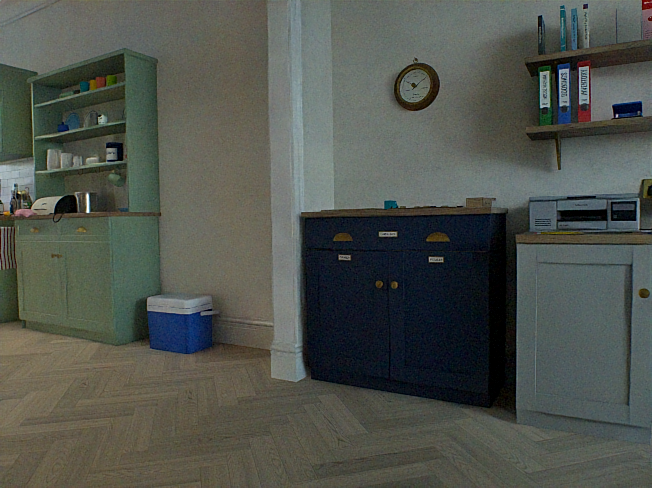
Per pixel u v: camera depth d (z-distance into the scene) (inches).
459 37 96.24
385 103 104.74
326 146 108.91
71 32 158.15
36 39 168.46
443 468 61.99
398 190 104.23
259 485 58.82
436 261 83.48
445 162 98.92
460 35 96.12
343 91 109.59
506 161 93.03
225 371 104.97
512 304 93.71
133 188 132.27
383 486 58.09
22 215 145.85
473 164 96.16
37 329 147.81
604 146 84.63
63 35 160.41
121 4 145.29
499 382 88.74
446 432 72.64
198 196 132.89
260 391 92.18
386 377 89.20
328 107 109.60
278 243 98.80
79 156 147.05
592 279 67.96
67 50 159.59
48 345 129.18
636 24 81.15
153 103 137.89
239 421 78.25
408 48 101.58
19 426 76.45
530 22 89.58
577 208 73.17
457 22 96.27
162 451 67.98
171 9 134.95
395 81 102.12
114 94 140.60
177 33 134.17
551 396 71.04
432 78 98.00
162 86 137.94
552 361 71.06
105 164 136.15
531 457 64.07
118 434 73.62
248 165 123.88
